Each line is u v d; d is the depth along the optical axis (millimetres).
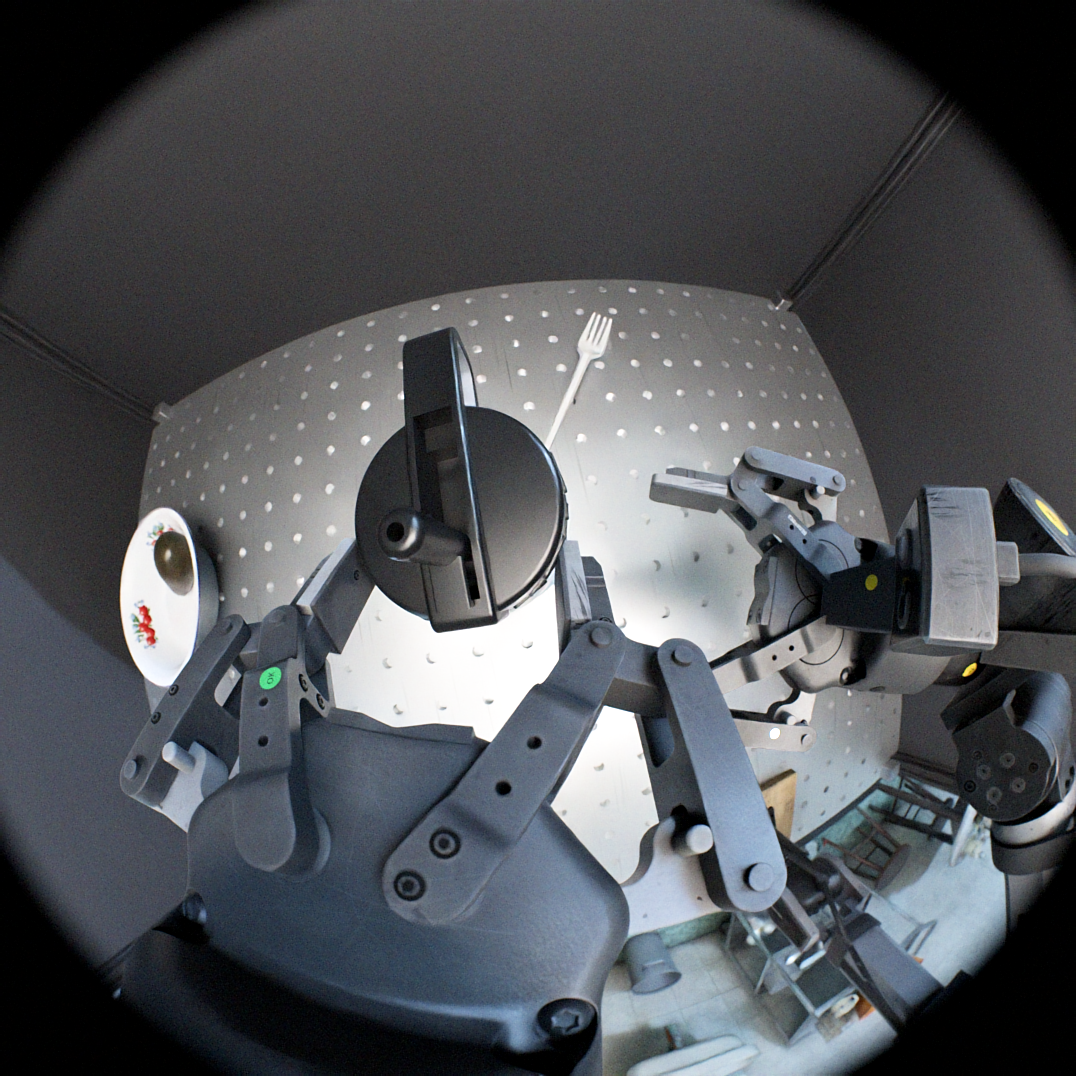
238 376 368
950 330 152
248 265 222
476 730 307
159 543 236
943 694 230
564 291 399
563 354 378
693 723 53
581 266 378
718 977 520
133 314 166
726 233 301
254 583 321
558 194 256
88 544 213
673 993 513
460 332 380
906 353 240
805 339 415
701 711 55
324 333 380
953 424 200
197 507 332
